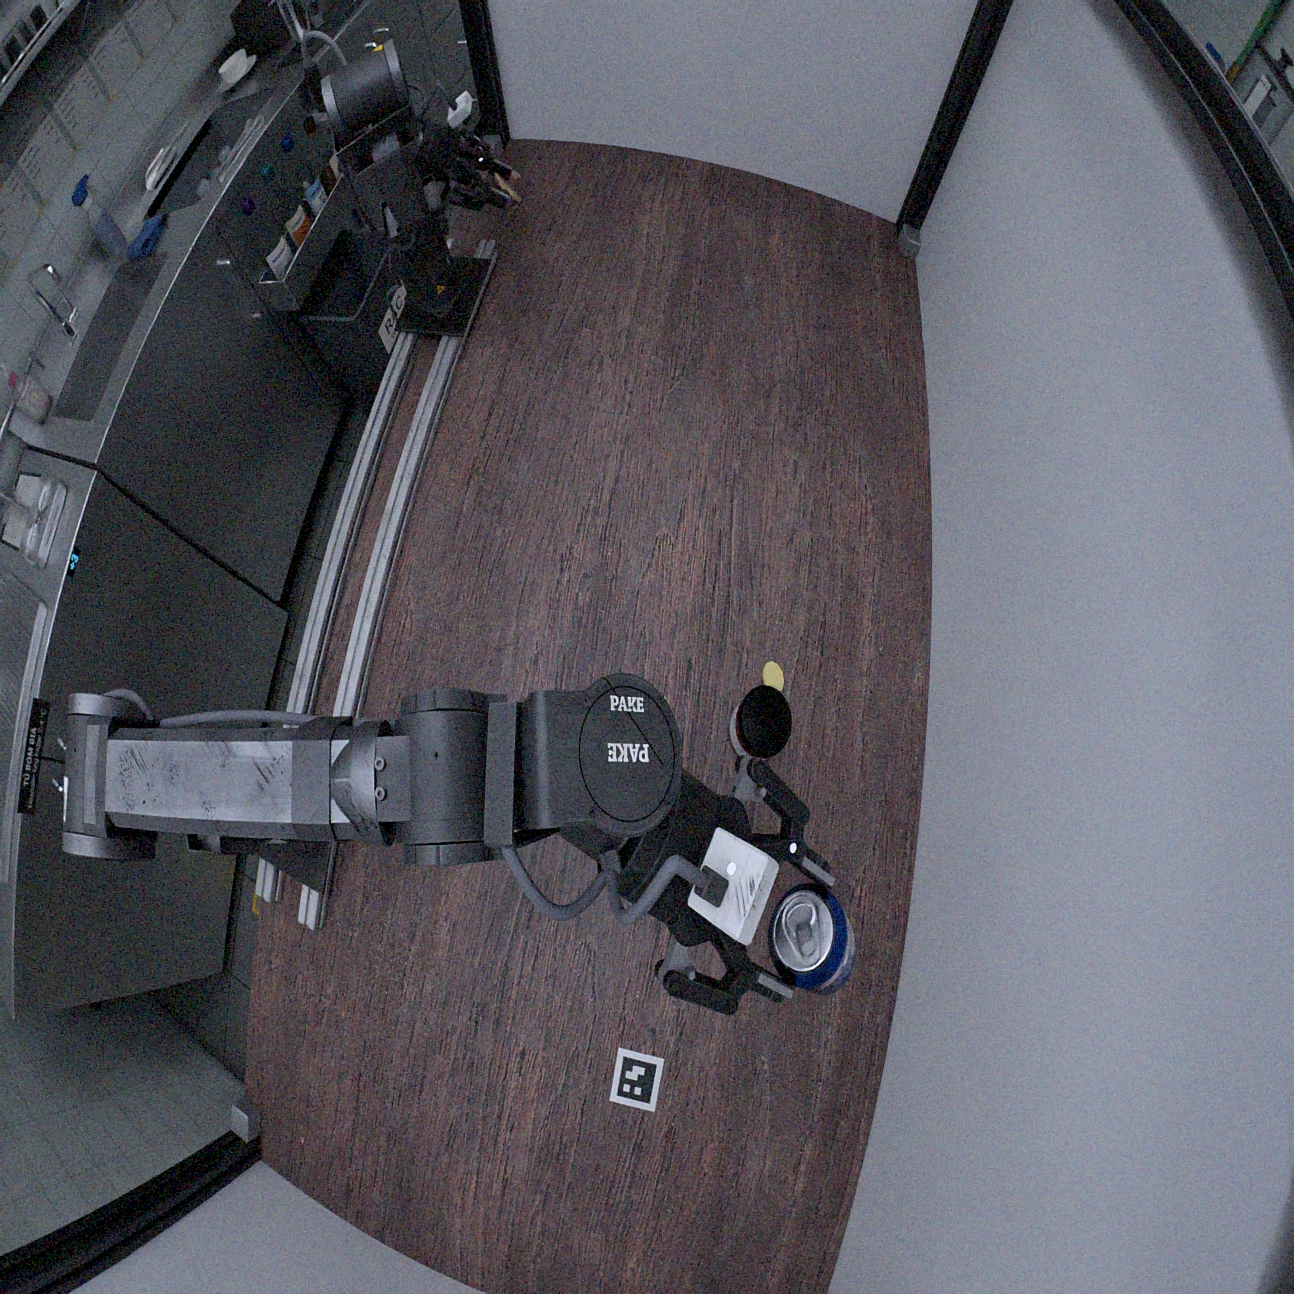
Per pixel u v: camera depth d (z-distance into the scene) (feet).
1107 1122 0.688
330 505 5.315
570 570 2.287
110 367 2.893
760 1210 1.707
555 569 2.288
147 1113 2.594
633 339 2.551
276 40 3.167
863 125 2.352
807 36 2.027
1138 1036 0.689
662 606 2.254
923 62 1.895
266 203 3.210
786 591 2.271
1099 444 1.146
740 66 2.289
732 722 2.038
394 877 2.005
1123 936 0.829
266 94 3.106
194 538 3.368
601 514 2.342
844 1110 1.799
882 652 2.214
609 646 2.217
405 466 2.305
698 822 0.965
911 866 2.017
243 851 1.450
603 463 2.397
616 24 2.210
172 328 2.647
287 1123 1.725
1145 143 0.771
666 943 1.968
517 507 2.351
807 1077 1.839
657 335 2.557
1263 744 0.512
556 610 2.249
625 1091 1.836
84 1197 1.378
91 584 2.309
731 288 2.635
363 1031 1.856
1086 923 0.973
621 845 0.977
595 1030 1.891
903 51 1.894
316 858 1.898
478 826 0.817
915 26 1.752
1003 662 1.611
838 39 1.982
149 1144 2.336
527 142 2.943
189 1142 2.718
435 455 2.413
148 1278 0.705
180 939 3.398
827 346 2.561
